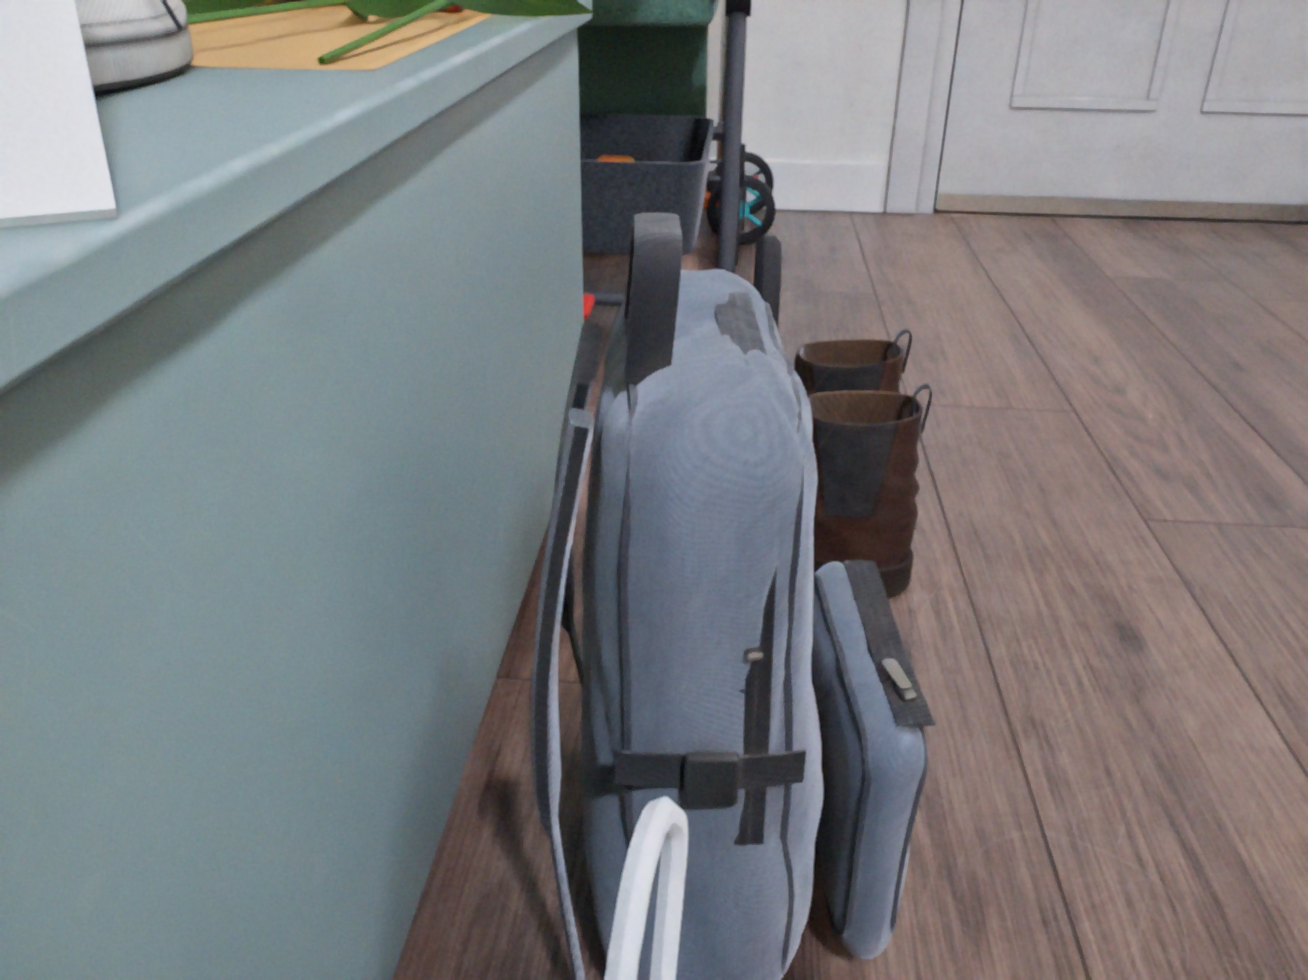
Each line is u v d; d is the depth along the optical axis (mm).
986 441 1171
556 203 865
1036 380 1326
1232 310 1571
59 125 244
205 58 489
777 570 424
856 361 988
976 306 1575
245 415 331
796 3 1909
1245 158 1969
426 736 557
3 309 202
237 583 331
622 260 1764
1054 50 1911
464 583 622
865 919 539
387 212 454
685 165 1280
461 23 655
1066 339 1456
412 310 496
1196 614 884
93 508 254
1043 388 1304
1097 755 734
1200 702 785
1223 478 1100
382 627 475
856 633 567
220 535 319
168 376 285
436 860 647
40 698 238
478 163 605
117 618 266
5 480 223
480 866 644
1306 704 784
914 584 920
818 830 587
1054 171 2010
